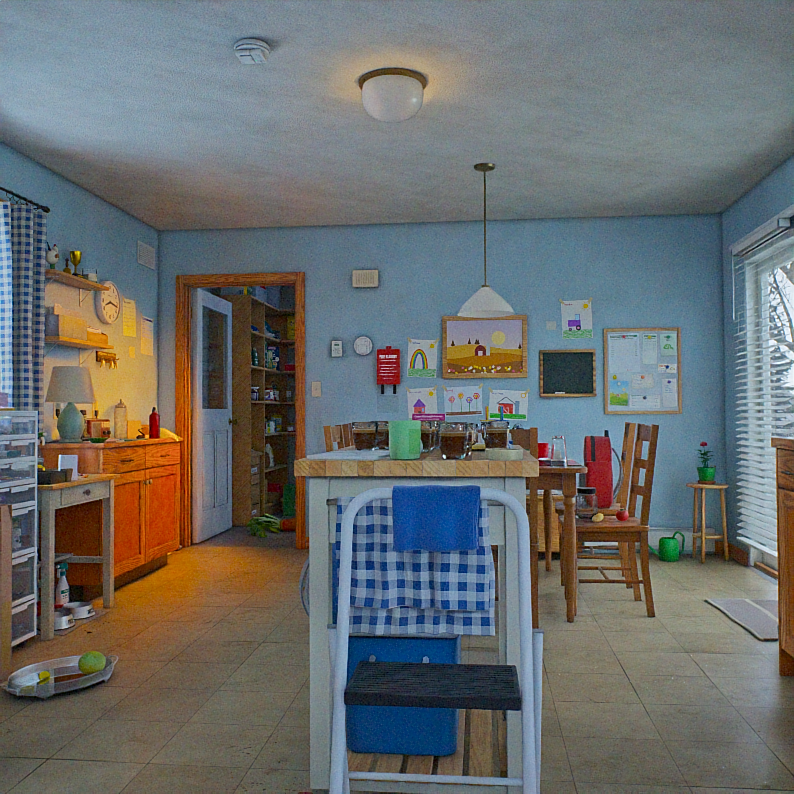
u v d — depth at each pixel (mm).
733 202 5340
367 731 2067
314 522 1978
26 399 4052
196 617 3930
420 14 2796
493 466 1900
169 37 2956
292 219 5744
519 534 1664
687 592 4410
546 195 5145
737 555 5313
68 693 2865
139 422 5328
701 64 3211
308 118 3778
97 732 2511
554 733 2485
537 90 3464
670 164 4511
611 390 5679
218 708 2712
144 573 4980
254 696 2826
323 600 1971
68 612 3813
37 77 3298
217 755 2338
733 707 2693
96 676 2921
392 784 1949
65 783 2164
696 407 5624
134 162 4422
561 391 5720
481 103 3607
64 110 3658
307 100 3561
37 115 3717
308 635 3601
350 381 5891
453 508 1695
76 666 3103
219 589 4555
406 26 2883
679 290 5657
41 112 3680
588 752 2344
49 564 3544
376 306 5885
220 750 2373
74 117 3745
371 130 3944
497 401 5772
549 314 5749
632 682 2949
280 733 2497
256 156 4332
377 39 2982
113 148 4186
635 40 3000
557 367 5728
